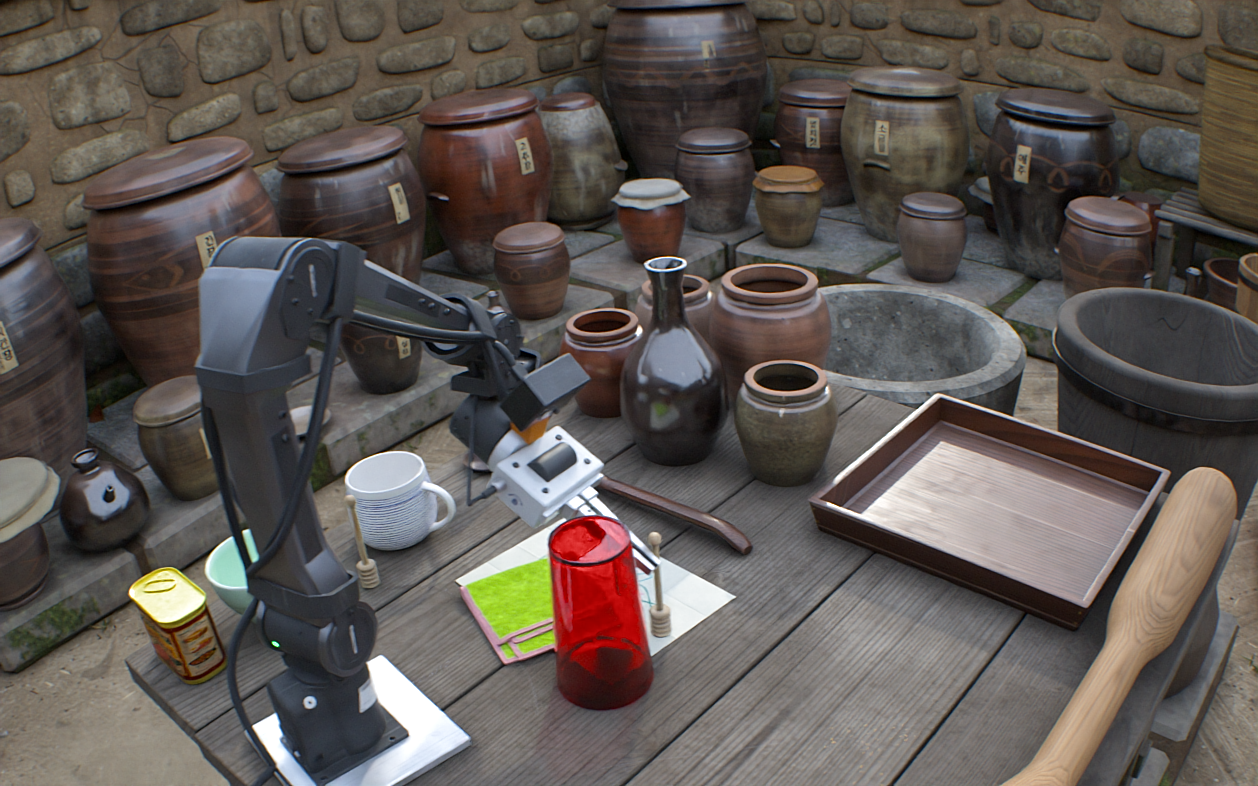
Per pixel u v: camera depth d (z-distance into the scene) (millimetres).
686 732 884
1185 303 1394
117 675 1954
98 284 2306
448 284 3219
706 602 1024
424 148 3025
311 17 2819
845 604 1004
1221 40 2558
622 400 1213
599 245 3433
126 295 2280
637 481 1220
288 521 727
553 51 3609
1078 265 2538
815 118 3373
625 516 1162
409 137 3298
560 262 2804
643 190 3080
